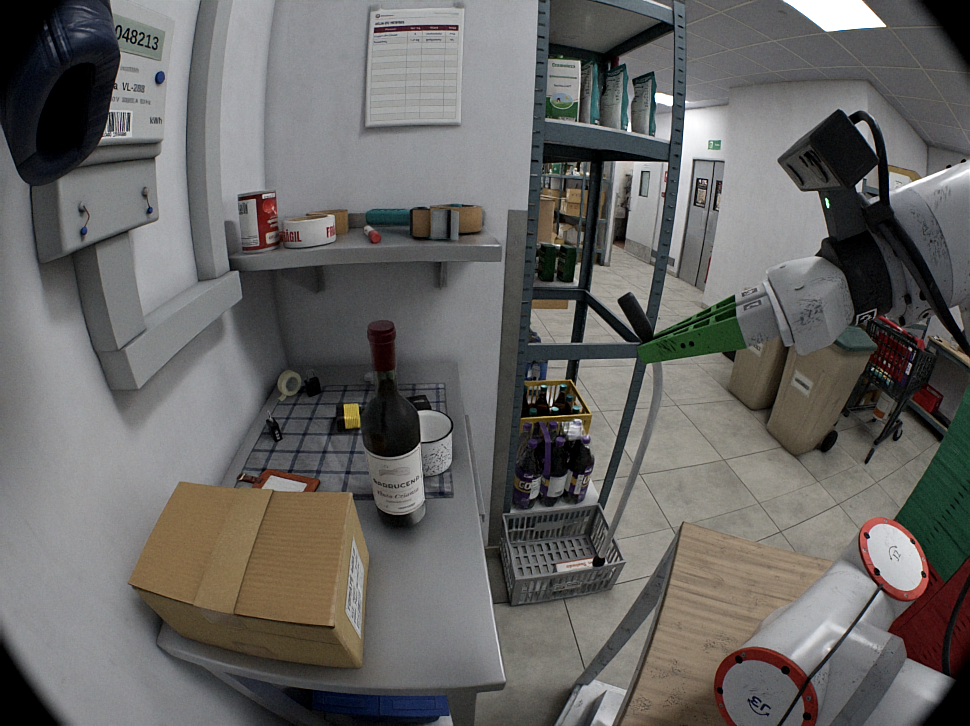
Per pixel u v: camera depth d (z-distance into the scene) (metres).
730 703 0.190
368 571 0.446
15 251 0.137
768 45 1.860
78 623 0.156
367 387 0.856
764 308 0.177
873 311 0.140
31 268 0.164
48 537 0.160
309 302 0.888
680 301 4.804
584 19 0.893
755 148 3.199
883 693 0.080
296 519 0.370
